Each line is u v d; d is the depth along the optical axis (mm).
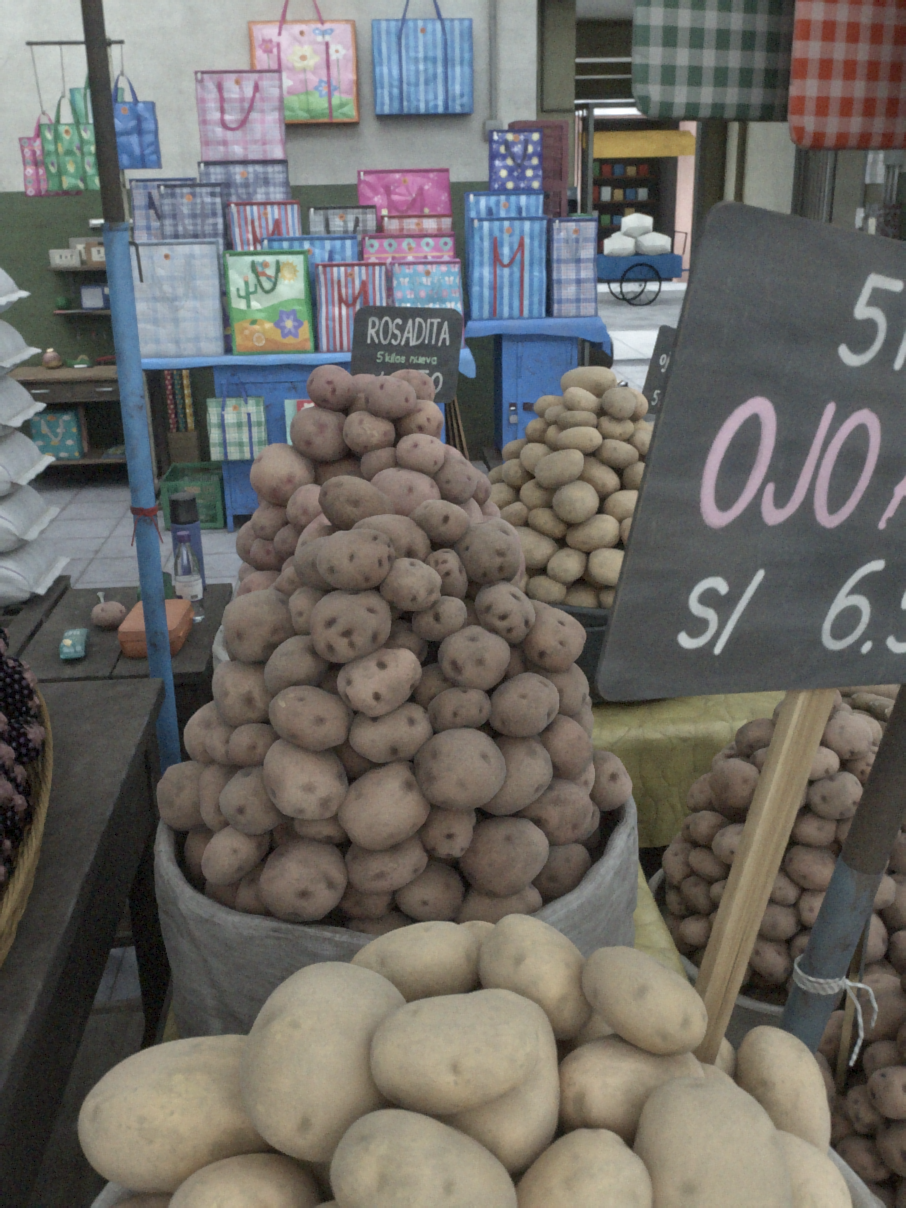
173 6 6913
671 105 569
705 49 569
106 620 2785
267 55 6898
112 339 7548
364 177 6347
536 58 7704
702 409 495
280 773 955
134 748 1334
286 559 1555
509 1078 523
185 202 6167
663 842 2289
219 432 6140
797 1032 895
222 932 992
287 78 6936
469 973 672
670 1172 515
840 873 847
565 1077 583
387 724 968
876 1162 1200
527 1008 601
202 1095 591
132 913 1571
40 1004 932
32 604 4984
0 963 940
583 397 2324
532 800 997
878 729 1722
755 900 654
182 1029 1102
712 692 565
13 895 921
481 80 7176
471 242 6189
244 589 1531
